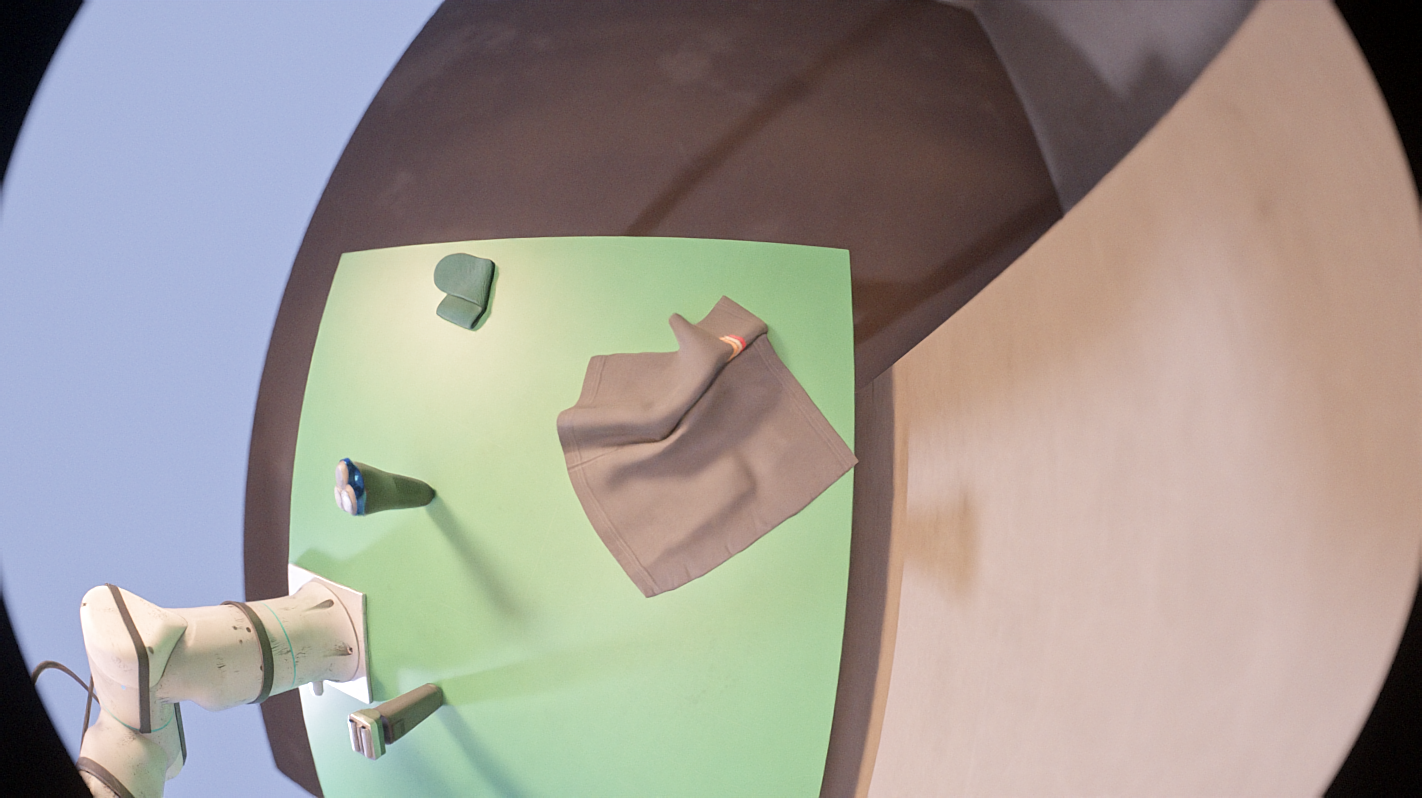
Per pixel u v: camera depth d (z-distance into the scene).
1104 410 0.207
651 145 1.477
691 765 0.433
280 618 0.350
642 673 0.464
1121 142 0.990
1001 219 1.404
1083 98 1.128
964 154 1.474
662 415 0.476
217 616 0.256
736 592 0.485
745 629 0.475
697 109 1.518
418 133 1.557
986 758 0.237
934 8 1.751
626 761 0.434
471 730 0.439
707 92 1.540
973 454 0.370
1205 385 0.128
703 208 1.409
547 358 0.550
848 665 0.626
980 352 0.369
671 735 0.444
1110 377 0.203
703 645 0.471
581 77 1.584
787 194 1.419
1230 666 0.074
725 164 1.451
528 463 0.521
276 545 1.159
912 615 0.445
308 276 1.411
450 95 1.607
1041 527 0.258
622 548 0.496
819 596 0.482
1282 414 0.077
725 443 0.521
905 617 0.462
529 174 1.463
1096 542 0.199
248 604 0.324
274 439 1.254
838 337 0.551
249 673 0.254
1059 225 0.247
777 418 0.522
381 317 0.571
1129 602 0.158
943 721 0.319
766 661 0.465
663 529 0.497
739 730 0.445
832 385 0.537
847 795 0.483
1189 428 0.138
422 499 0.479
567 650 0.470
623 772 0.430
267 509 1.190
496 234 1.407
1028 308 0.294
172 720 0.120
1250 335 0.097
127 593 0.139
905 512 0.513
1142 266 0.171
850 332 0.552
